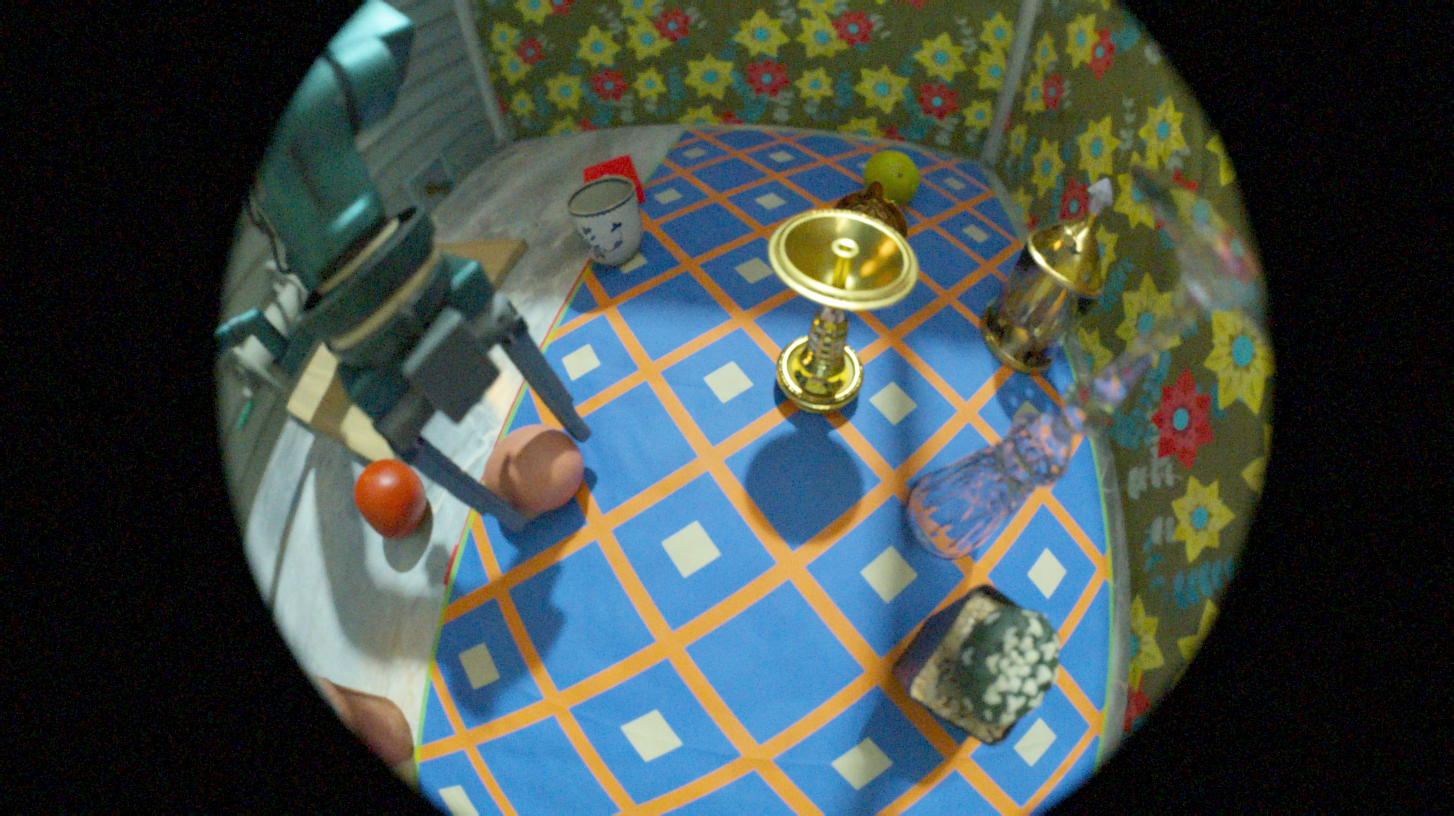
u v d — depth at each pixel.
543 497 0.223
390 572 0.219
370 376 0.109
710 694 0.191
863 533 0.247
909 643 0.201
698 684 0.195
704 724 0.180
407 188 1.082
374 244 0.097
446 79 1.062
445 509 0.255
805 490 0.266
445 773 0.131
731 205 0.456
